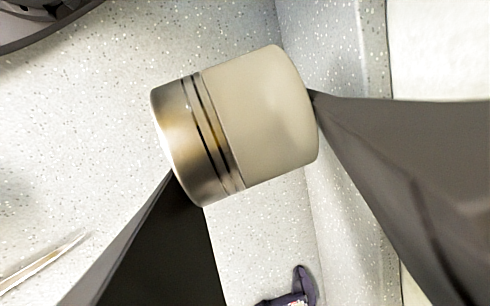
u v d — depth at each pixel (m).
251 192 0.245
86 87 0.190
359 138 0.051
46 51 0.179
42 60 0.180
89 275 0.067
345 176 0.182
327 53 0.160
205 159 0.079
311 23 0.166
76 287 0.066
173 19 0.194
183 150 0.078
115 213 0.218
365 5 0.124
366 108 0.058
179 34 0.197
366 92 0.137
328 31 0.152
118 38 0.188
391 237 0.073
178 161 0.078
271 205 0.253
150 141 0.211
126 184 0.215
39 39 0.176
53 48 0.180
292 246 0.271
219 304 0.092
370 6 0.125
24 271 0.206
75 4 0.166
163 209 0.089
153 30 0.192
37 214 0.203
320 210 0.242
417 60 0.122
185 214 0.099
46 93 0.185
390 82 0.138
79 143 0.198
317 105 0.078
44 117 0.188
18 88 0.181
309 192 0.255
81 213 0.211
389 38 0.134
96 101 0.194
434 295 0.062
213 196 0.090
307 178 0.249
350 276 0.219
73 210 0.209
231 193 0.094
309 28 0.170
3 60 0.176
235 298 0.270
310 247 0.277
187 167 0.079
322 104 0.075
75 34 0.181
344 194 0.190
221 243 0.250
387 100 0.056
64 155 0.198
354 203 0.180
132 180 0.215
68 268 0.219
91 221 0.215
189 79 0.087
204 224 0.107
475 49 0.103
